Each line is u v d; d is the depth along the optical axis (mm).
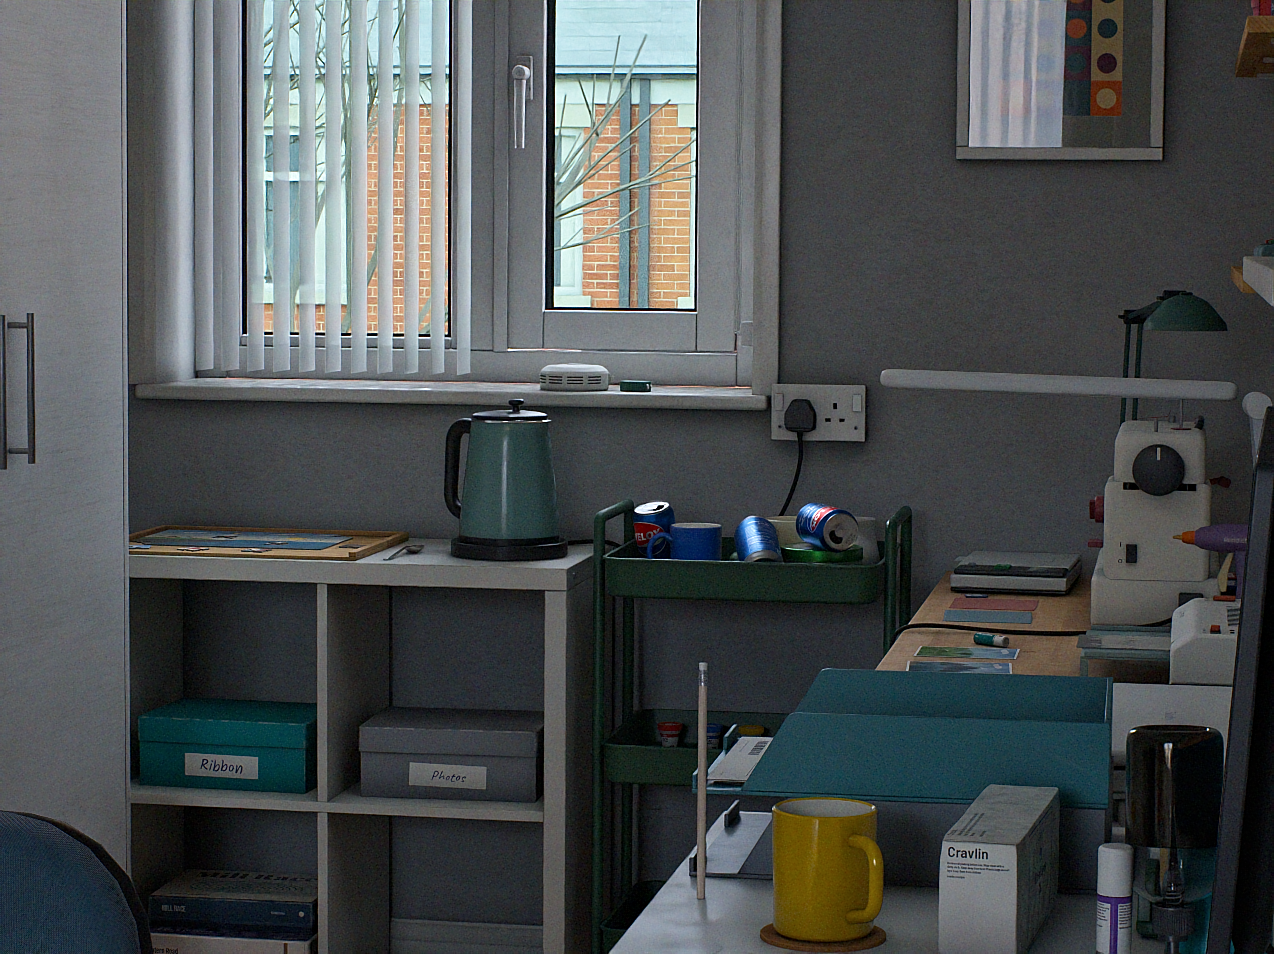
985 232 4652
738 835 2599
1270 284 1613
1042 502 4669
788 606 4755
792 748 2426
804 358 4719
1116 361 4631
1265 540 1571
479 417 4544
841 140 4681
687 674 4793
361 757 4560
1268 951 1948
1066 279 4635
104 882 1659
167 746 4626
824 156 4688
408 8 4863
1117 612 3925
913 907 2344
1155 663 3646
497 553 4509
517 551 4510
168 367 4975
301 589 4900
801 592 4353
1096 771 2387
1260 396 2474
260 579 4508
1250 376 4595
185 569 4528
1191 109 4580
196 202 4937
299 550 4580
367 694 4730
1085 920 2303
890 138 4667
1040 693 2638
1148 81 4577
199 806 4962
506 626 4842
